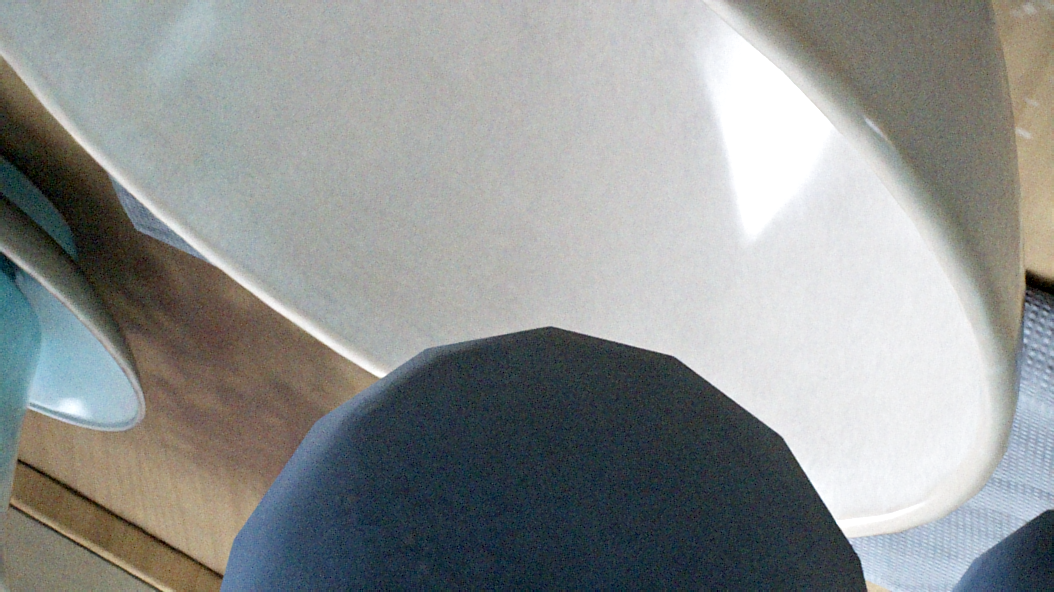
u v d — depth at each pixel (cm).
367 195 30.2
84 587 83.2
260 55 29.5
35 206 52.9
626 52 29.3
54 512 77.8
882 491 26.3
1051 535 10.7
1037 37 29.5
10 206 50.6
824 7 19.2
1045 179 32.2
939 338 25.4
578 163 29.9
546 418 5.0
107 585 80.9
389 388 5.3
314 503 5.1
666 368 5.3
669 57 29.1
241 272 29.9
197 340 57.1
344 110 30.0
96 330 51.3
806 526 5.1
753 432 5.3
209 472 67.5
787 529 5.0
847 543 5.3
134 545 77.8
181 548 77.6
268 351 55.5
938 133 20.1
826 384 27.6
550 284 30.1
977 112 20.9
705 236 29.2
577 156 29.9
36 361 54.5
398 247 30.3
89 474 75.1
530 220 30.2
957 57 20.6
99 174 50.9
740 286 28.8
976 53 21.1
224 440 63.9
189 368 59.8
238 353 56.7
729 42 28.5
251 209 29.8
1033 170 32.2
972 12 21.3
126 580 78.5
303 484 5.2
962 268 20.5
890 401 26.5
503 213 30.2
